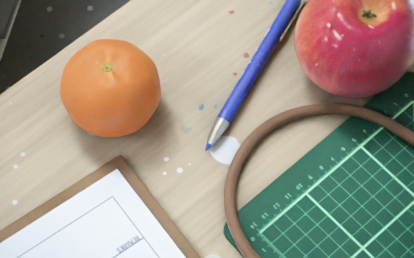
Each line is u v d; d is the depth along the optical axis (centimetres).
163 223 62.4
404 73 63.9
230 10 69.6
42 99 66.3
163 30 68.8
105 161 64.5
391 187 63.8
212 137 64.5
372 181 64.0
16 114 65.8
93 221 62.3
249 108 66.3
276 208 63.1
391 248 62.1
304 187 63.7
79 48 68.0
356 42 60.8
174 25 69.0
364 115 65.3
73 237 61.8
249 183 64.0
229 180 63.2
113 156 64.7
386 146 65.1
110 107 61.1
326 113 65.8
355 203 63.3
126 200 62.9
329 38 61.6
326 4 62.5
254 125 65.8
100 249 61.5
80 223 62.2
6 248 61.4
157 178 64.1
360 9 62.4
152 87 62.3
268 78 67.3
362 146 65.0
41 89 66.6
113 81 61.1
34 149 64.7
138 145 65.0
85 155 64.6
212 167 64.5
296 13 68.9
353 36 60.9
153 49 68.1
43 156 64.5
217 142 65.2
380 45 60.9
